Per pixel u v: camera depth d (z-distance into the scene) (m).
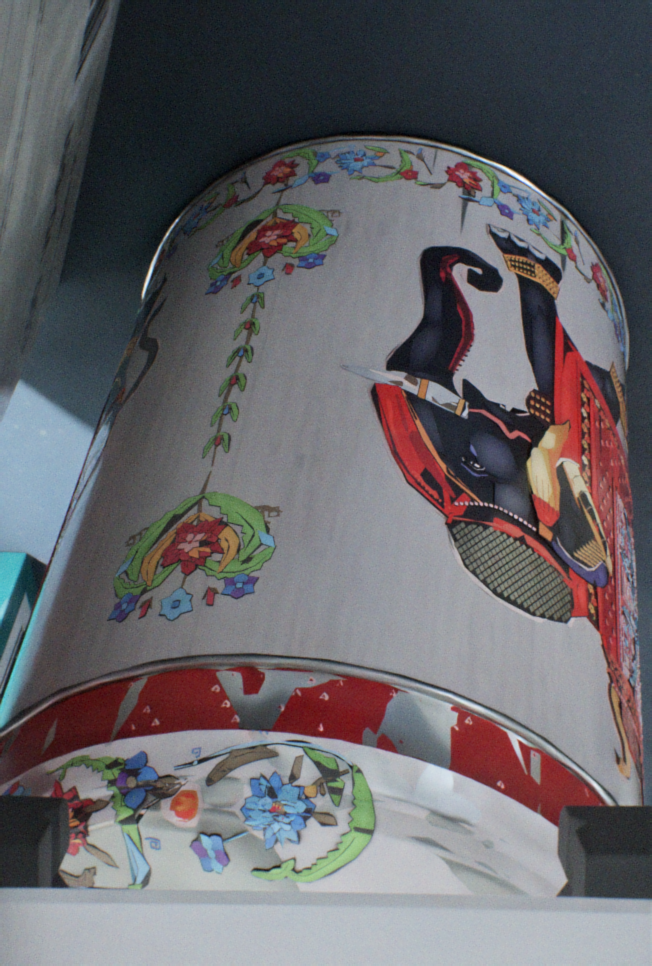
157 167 0.306
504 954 0.105
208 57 0.290
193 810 0.186
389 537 0.217
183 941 0.106
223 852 0.191
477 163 0.293
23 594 0.380
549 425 0.251
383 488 0.224
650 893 0.150
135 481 0.239
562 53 0.281
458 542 0.220
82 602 0.224
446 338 0.252
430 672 0.202
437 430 0.235
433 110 0.291
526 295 0.271
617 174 0.296
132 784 0.190
